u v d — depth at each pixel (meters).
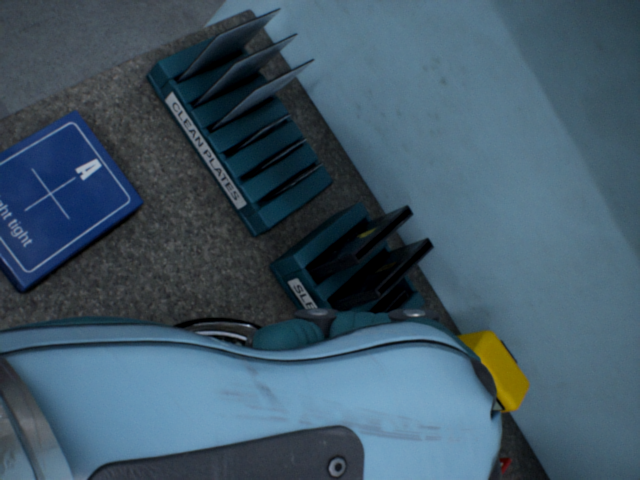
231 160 0.423
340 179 0.505
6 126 0.365
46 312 0.356
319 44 0.474
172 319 0.400
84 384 0.076
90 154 0.374
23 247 0.339
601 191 0.390
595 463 0.522
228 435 0.081
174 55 0.416
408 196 0.501
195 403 0.081
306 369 0.094
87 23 1.385
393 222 0.438
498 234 0.463
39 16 1.321
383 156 0.495
